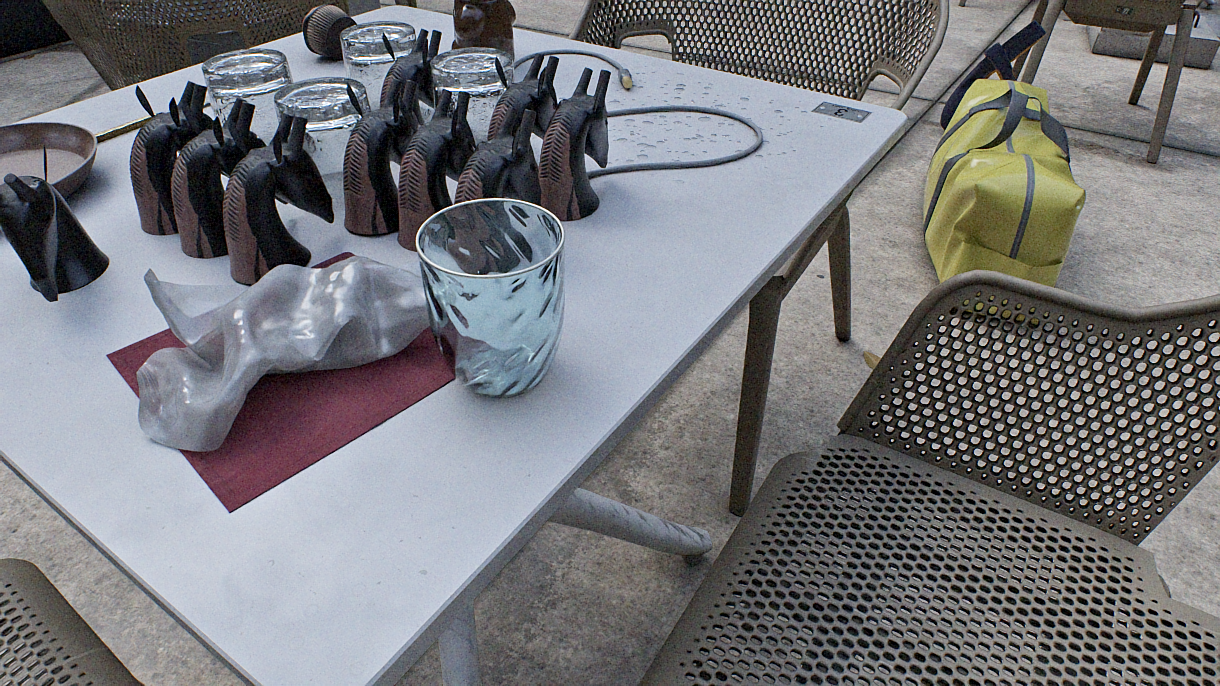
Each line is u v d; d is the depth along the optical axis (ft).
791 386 5.189
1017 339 2.380
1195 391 2.167
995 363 2.456
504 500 1.291
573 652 3.662
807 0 4.304
